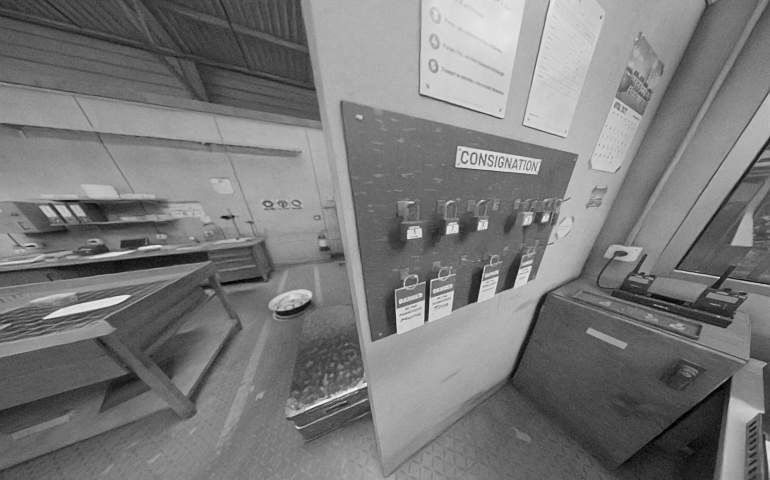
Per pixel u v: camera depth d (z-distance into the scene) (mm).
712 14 524
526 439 795
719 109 543
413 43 224
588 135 486
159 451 797
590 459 727
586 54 367
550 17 297
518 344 873
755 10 469
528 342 940
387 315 371
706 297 537
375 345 394
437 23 226
